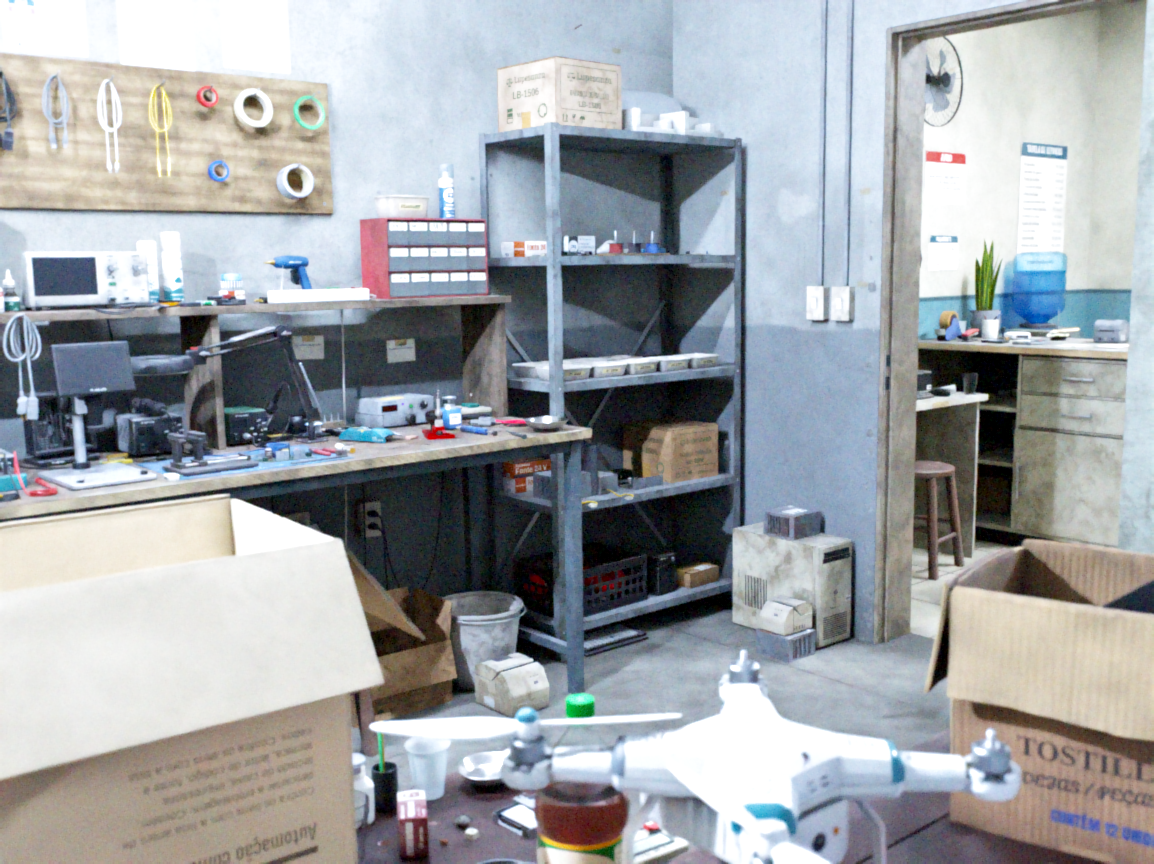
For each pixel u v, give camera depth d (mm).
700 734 885
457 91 3973
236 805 1220
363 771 1684
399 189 3868
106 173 3251
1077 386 5140
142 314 3066
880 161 3911
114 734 1054
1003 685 1037
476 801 1757
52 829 1111
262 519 1434
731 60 4363
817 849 849
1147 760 989
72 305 3043
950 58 5776
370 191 3800
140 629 1109
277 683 1152
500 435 3465
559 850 1234
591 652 4063
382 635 3758
